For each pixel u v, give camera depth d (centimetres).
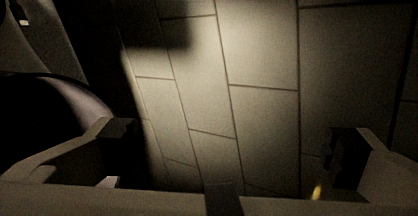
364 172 8.6
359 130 9.3
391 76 25.3
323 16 25.9
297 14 27.3
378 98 27.0
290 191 41.2
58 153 7.8
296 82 31.2
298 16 27.4
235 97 37.5
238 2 30.0
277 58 31.0
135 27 41.5
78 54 55.3
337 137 9.2
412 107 25.6
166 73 43.0
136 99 51.8
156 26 38.9
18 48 27.2
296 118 33.7
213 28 33.6
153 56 42.6
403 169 7.4
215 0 31.5
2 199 5.1
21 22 25.4
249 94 35.9
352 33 25.2
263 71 32.9
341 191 35.7
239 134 40.9
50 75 12.0
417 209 5.1
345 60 26.9
